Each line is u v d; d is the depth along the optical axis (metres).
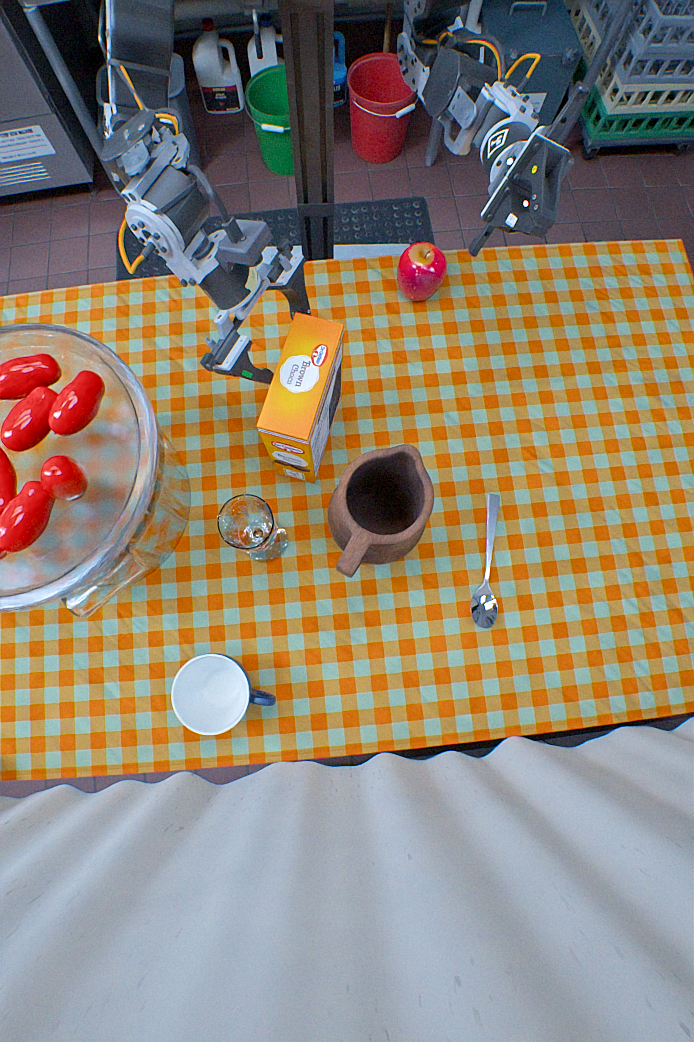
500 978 0.225
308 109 0.561
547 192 0.414
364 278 0.728
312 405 0.497
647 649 0.624
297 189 0.680
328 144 0.609
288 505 0.662
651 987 0.207
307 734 0.607
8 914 0.318
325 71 0.516
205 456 0.676
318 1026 0.208
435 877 0.321
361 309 0.718
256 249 0.377
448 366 0.700
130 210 0.367
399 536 0.479
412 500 0.591
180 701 0.565
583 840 0.366
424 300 0.721
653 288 0.725
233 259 0.387
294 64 0.515
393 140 1.592
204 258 0.421
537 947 0.254
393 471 0.549
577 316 0.716
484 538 0.653
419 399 0.691
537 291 0.724
